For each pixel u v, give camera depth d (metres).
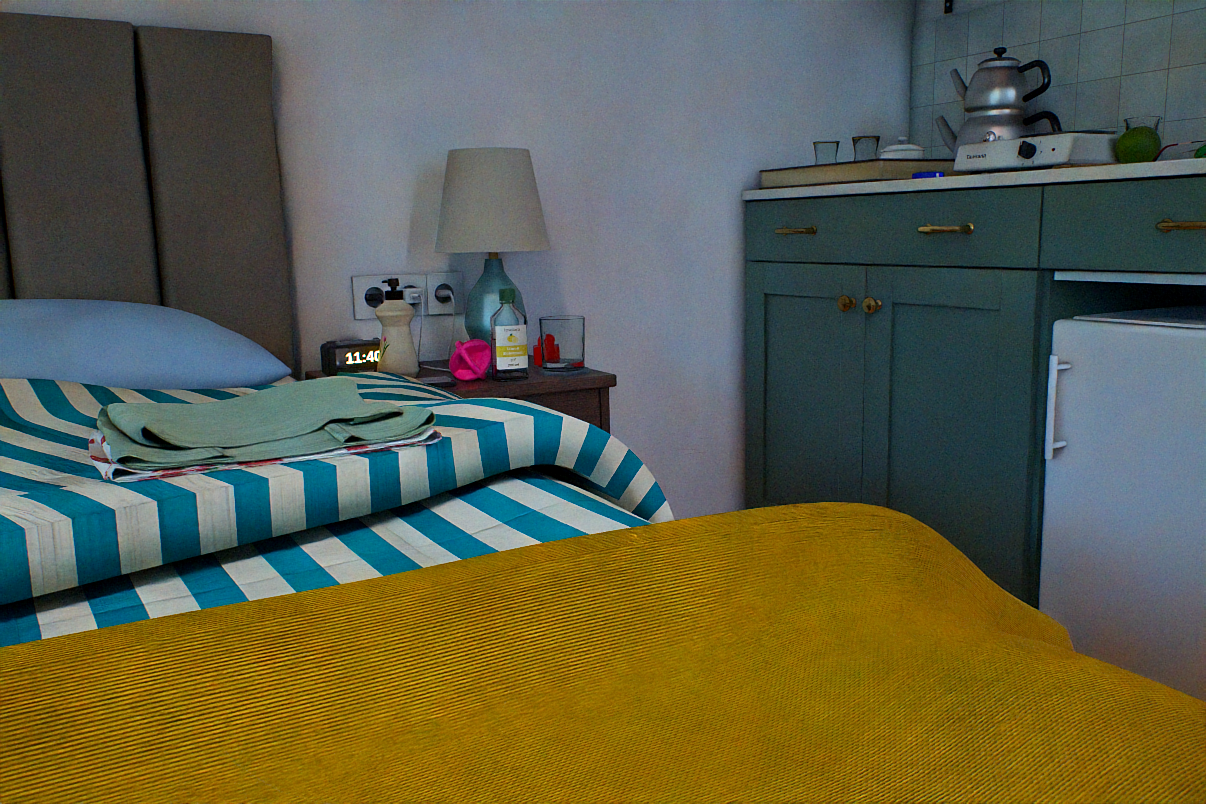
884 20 2.529
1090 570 1.682
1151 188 1.531
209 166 1.747
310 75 1.891
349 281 1.977
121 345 1.248
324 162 1.924
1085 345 1.646
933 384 1.951
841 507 0.493
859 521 0.488
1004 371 1.795
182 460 0.648
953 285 1.874
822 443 2.249
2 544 0.534
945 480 1.950
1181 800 0.299
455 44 2.014
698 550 0.444
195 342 1.290
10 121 1.604
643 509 0.882
